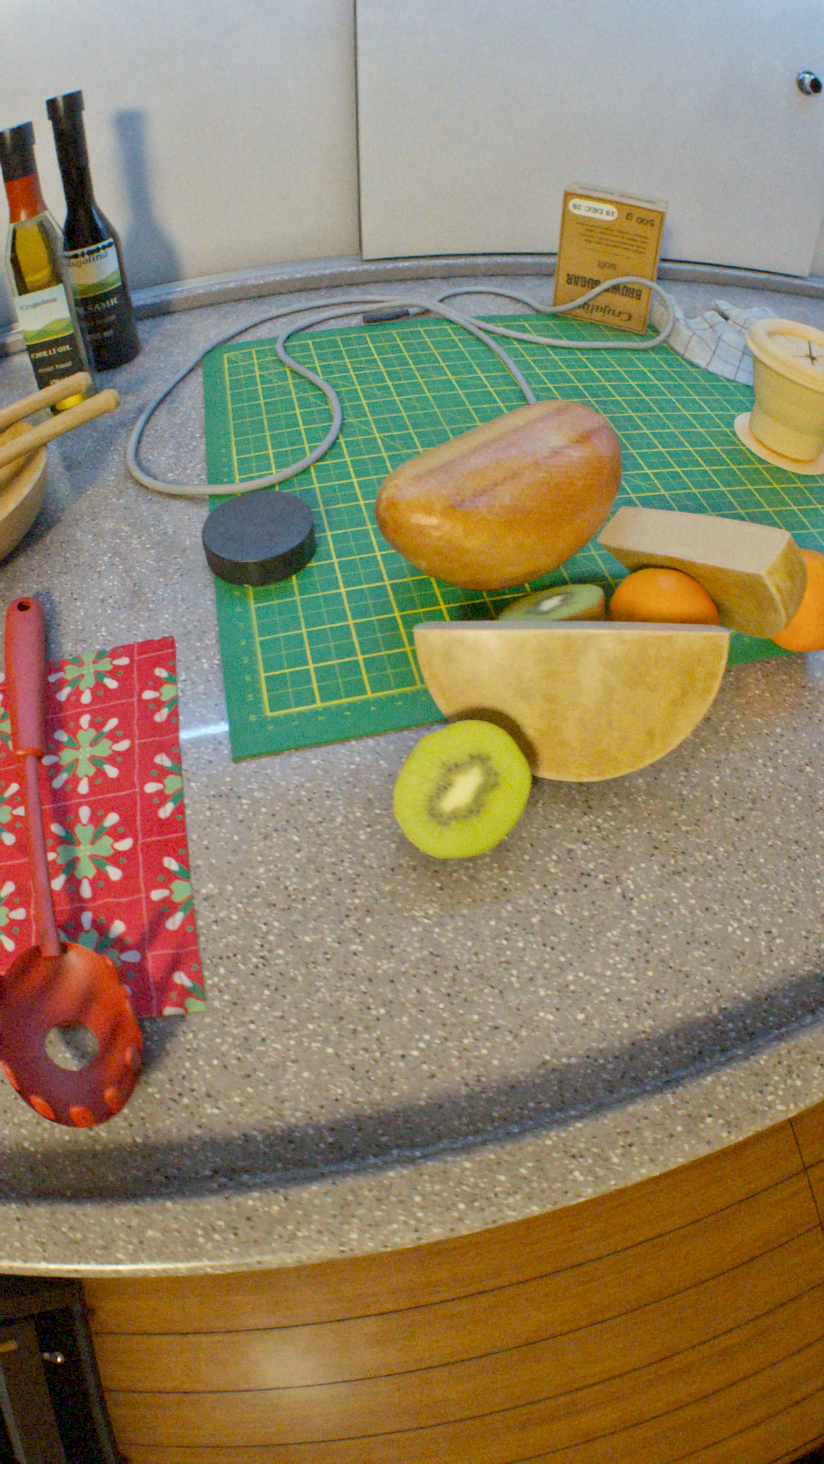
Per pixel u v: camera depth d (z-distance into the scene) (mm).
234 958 299
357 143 586
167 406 553
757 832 331
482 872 323
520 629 316
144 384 579
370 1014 286
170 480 490
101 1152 245
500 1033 280
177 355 610
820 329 711
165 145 543
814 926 301
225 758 357
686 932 304
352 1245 206
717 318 648
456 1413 740
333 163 607
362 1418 734
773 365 446
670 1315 825
